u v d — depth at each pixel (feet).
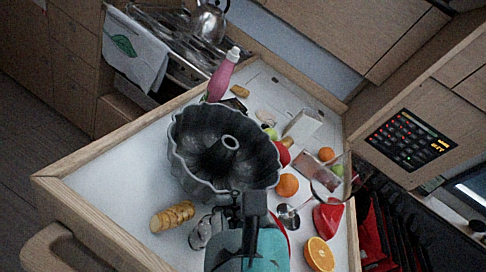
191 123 1.715
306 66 4.181
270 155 1.734
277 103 3.080
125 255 1.028
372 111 3.018
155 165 1.461
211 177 1.543
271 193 1.801
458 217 3.668
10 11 3.601
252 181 1.724
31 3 3.338
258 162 1.816
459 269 3.298
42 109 4.472
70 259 1.493
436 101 2.630
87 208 1.044
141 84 3.084
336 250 1.708
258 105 2.763
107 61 3.181
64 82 3.951
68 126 4.484
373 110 3.010
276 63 4.041
